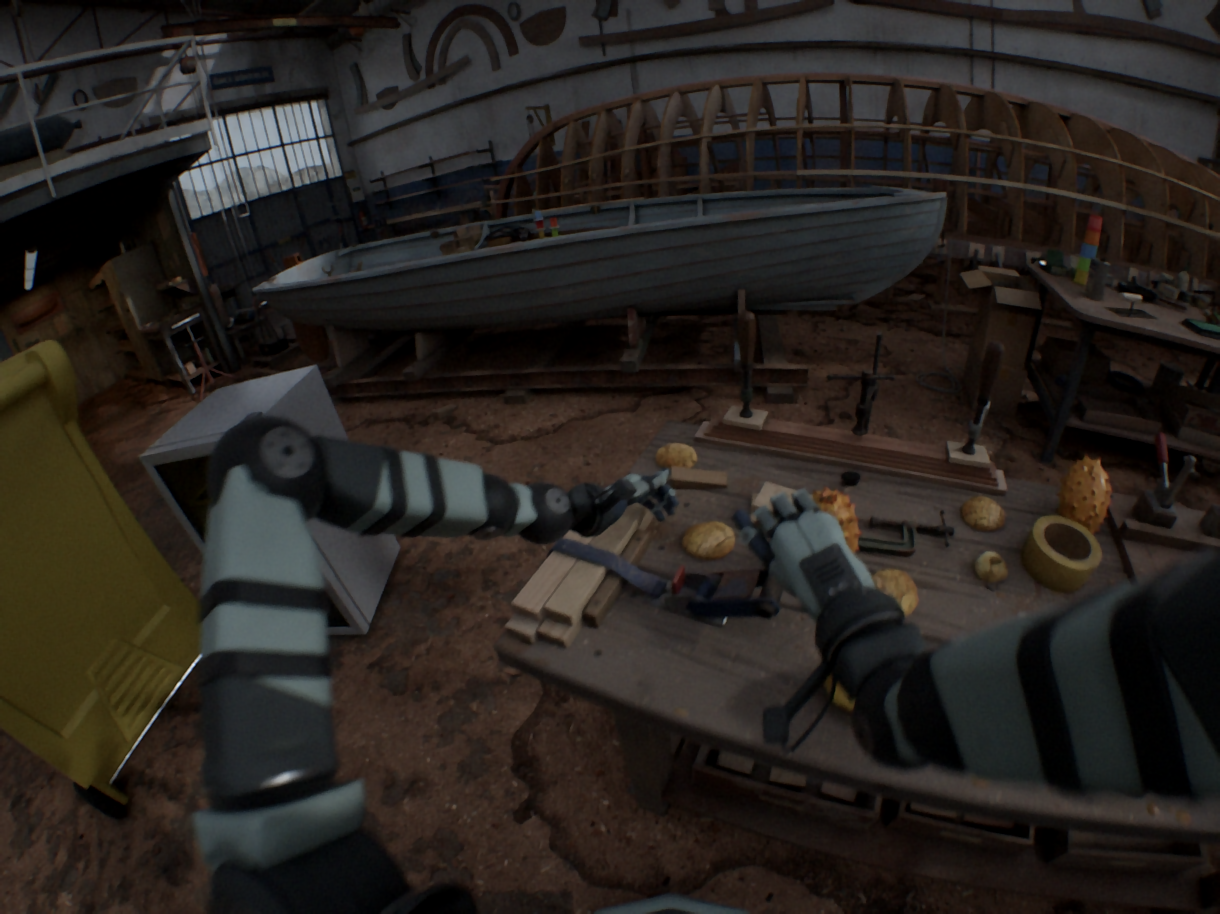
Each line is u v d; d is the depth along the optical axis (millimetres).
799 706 318
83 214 2790
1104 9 2934
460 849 994
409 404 3139
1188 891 410
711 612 568
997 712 140
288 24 3569
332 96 8561
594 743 1210
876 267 2524
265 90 7203
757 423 843
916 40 4465
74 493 961
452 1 6608
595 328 3837
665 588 637
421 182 9276
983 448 700
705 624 585
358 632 1577
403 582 1808
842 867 852
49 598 859
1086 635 106
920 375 2661
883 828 774
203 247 7171
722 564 663
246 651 226
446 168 8826
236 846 173
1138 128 3520
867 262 2487
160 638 1209
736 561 664
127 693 1047
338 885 189
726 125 6330
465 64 7317
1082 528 531
